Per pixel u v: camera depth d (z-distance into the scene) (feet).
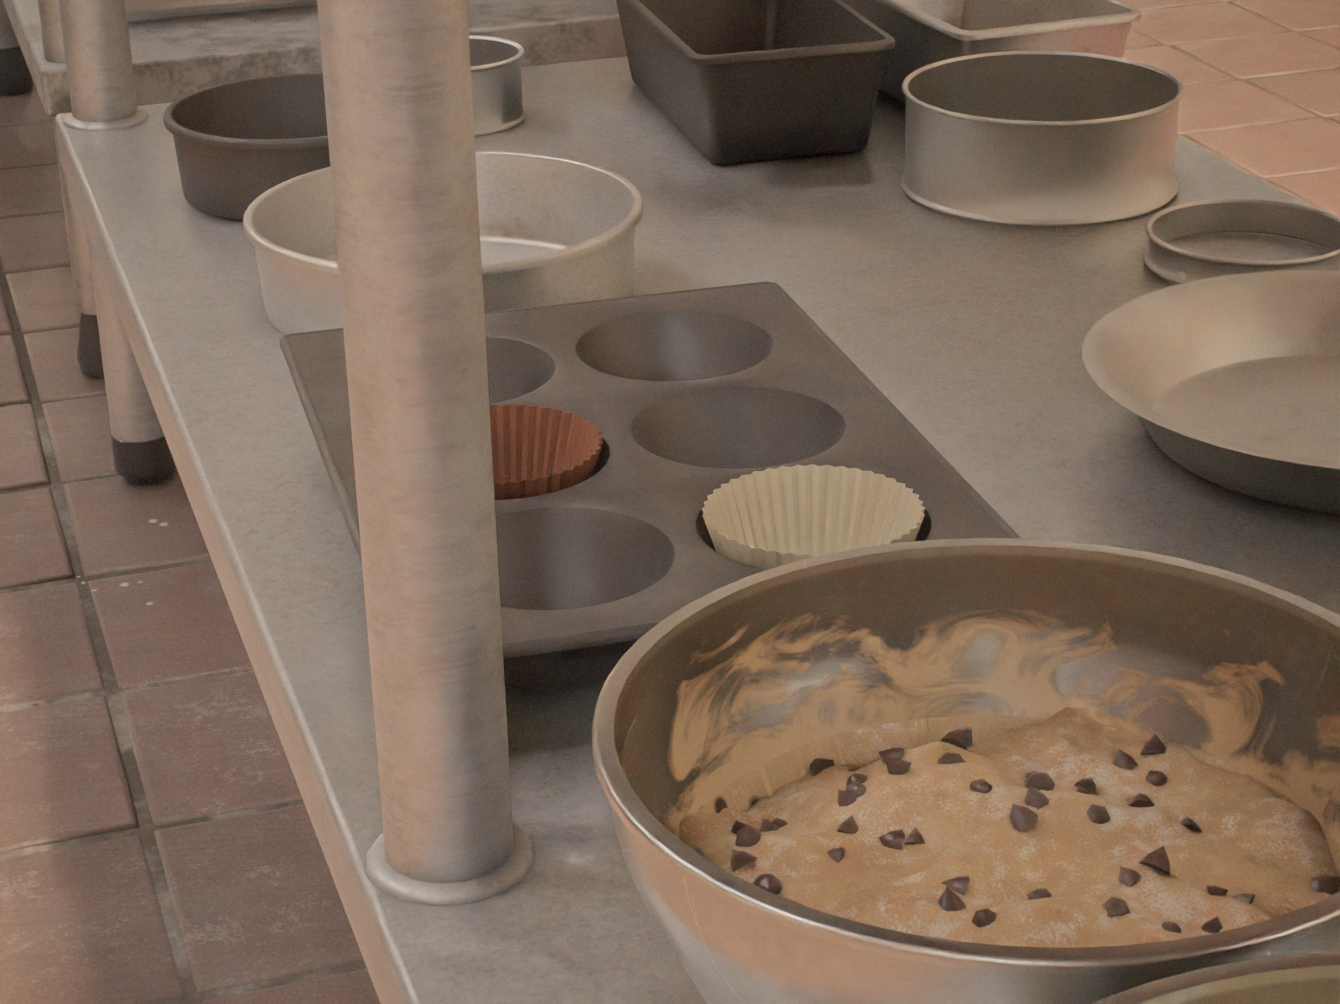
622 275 4.093
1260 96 8.362
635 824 2.074
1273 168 7.613
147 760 4.480
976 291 4.196
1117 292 4.177
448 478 2.380
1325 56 8.816
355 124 2.241
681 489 3.152
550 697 2.937
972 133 4.480
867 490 3.156
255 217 4.151
